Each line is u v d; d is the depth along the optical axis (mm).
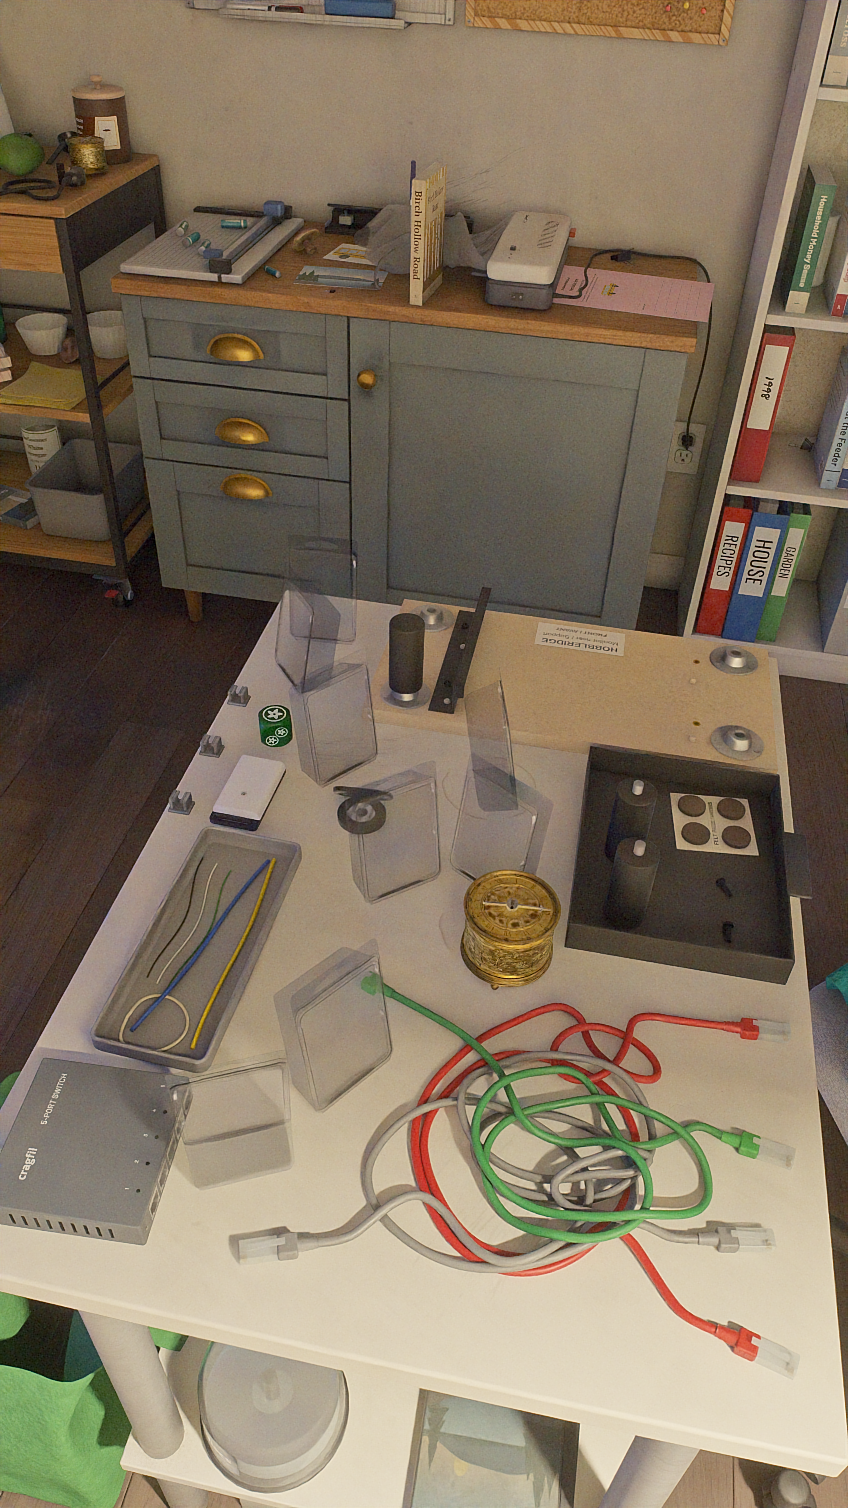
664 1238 628
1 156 1881
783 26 1785
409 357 1816
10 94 2086
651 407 1792
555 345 1756
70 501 2221
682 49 1834
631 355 1743
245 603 2396
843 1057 1011
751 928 821
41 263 1850
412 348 1805
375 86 1960
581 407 1823
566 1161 672
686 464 2311
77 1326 1009
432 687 1014
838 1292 1295
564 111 1929
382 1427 974
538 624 1101
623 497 1906
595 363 1763
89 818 1863
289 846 855
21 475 2504
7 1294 1044
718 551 2103
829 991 1074
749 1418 564
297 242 1932
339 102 1989
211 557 2168
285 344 1850
